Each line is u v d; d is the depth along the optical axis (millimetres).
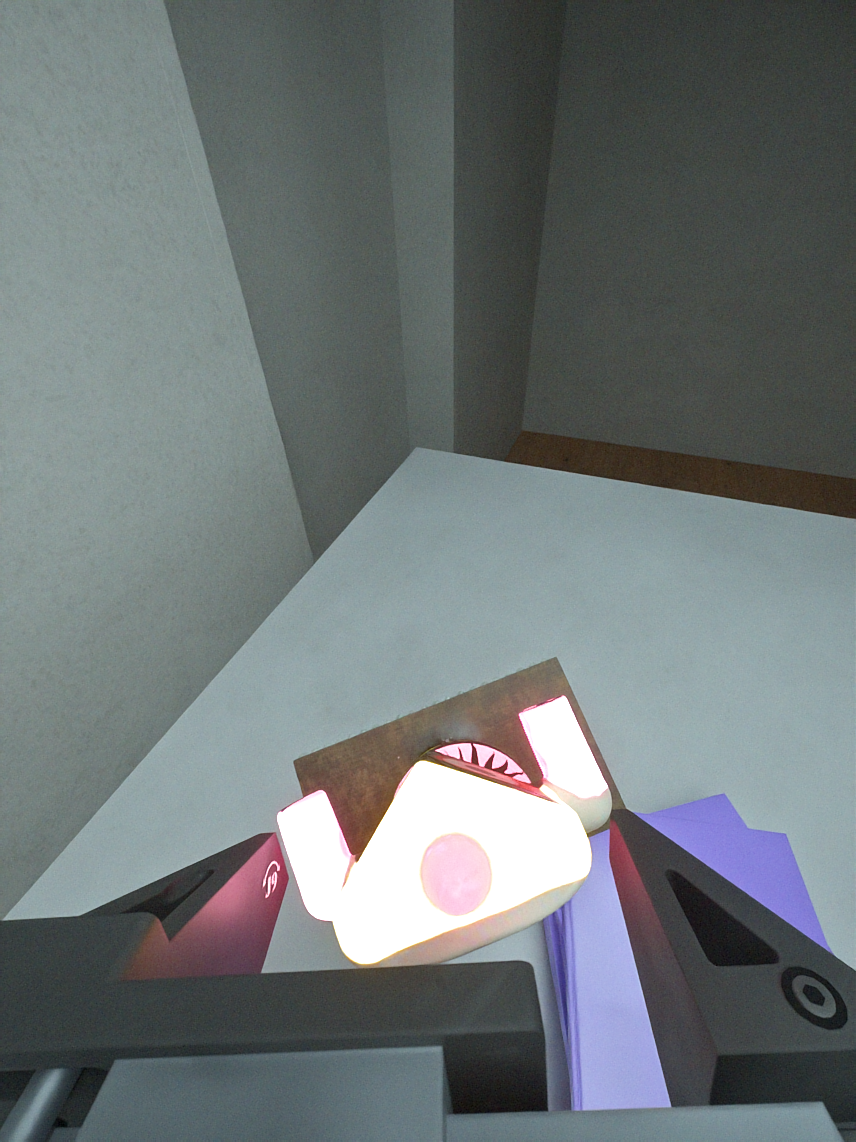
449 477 877
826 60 1628
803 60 1646
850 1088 70
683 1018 78
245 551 820
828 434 2327
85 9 438
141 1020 57
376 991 58
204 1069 54
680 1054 81
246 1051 55
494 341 1927
